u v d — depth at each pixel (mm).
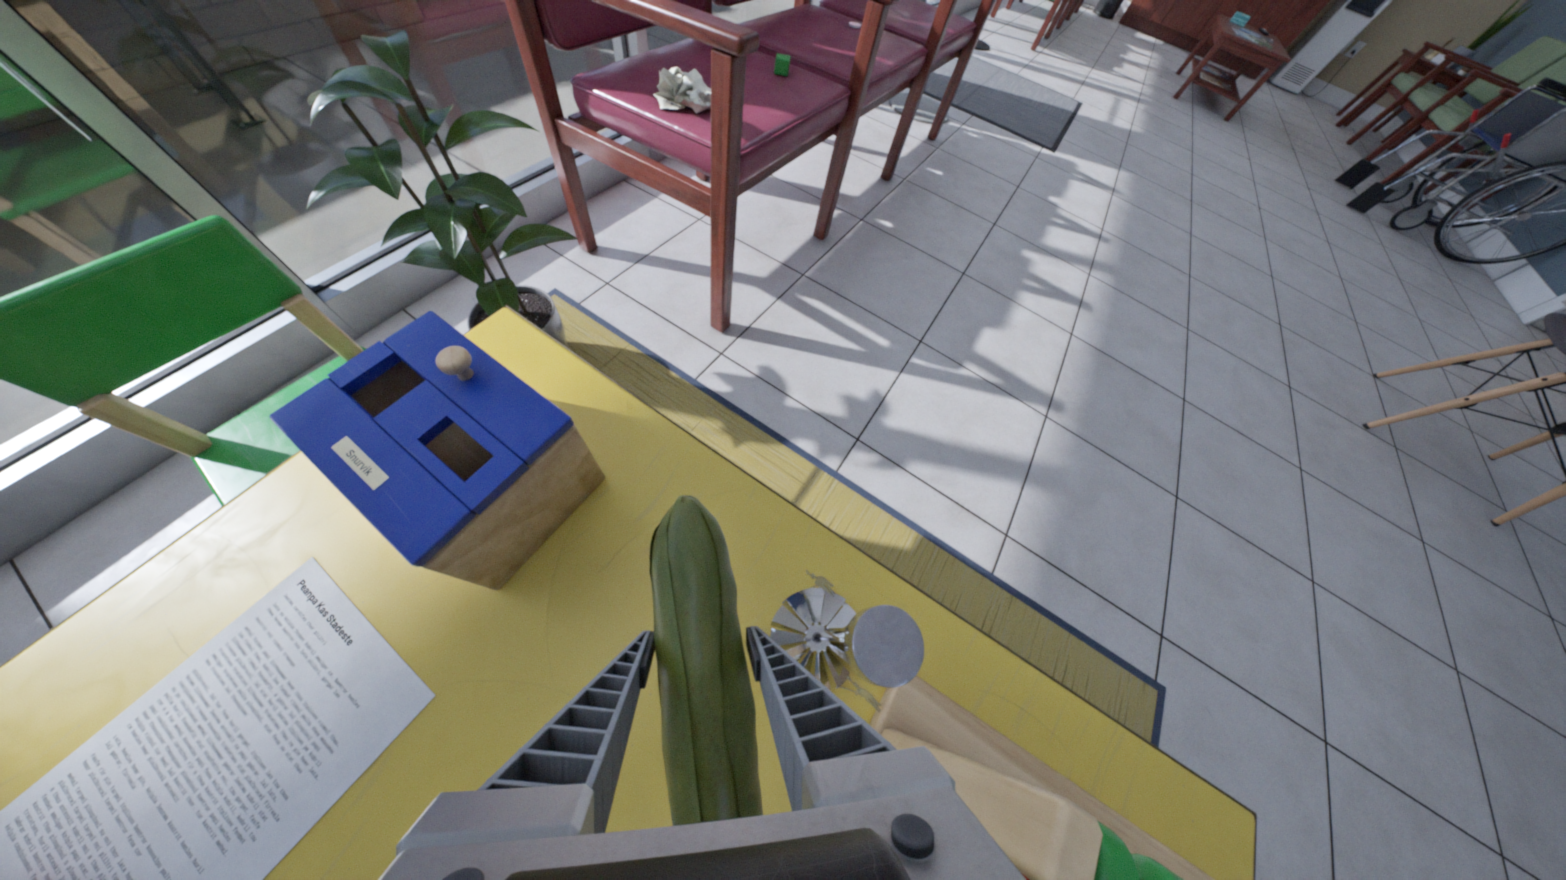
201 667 265
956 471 1020
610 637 315
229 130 1339
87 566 672
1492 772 809
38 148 1184
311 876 225
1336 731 816
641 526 361
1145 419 1198
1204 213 1996
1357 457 1257
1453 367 1646
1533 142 1883
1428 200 2209
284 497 329
